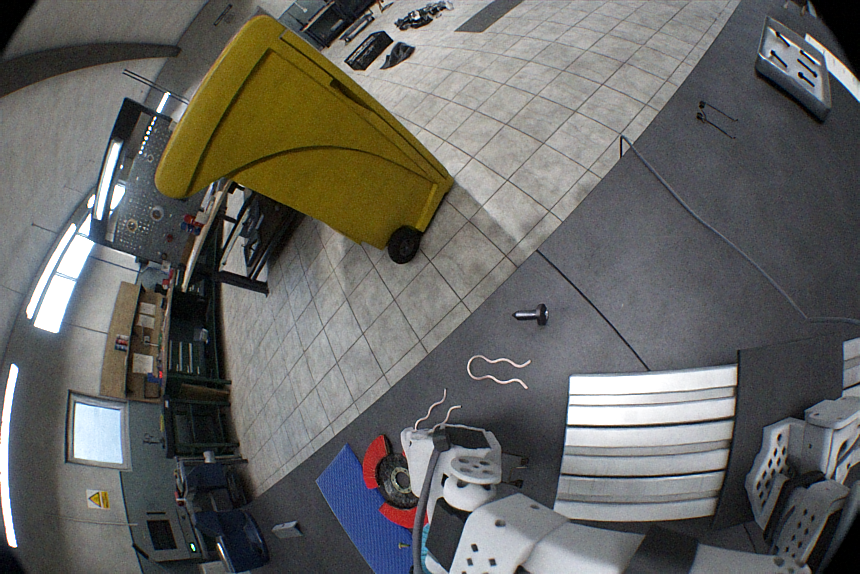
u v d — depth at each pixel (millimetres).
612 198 235
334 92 832
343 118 927
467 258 1363
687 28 688
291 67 686
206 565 1112
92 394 1474
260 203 2852
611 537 54
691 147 182
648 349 191
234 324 3061
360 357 1623
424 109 1862
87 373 1528
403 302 1529
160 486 1596
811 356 57
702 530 100
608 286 224
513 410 250
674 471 123
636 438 150
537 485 214
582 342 228
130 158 3894
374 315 1632
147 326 2693
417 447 171
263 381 2295
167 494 1600
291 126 808
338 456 361
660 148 205
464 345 297
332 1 3997
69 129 981
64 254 1743
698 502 99
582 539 60
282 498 428
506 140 1382
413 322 1461
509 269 1225
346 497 335
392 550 272
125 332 2311
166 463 1849
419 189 1401
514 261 1219
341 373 1689
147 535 909
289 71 690
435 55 2024
